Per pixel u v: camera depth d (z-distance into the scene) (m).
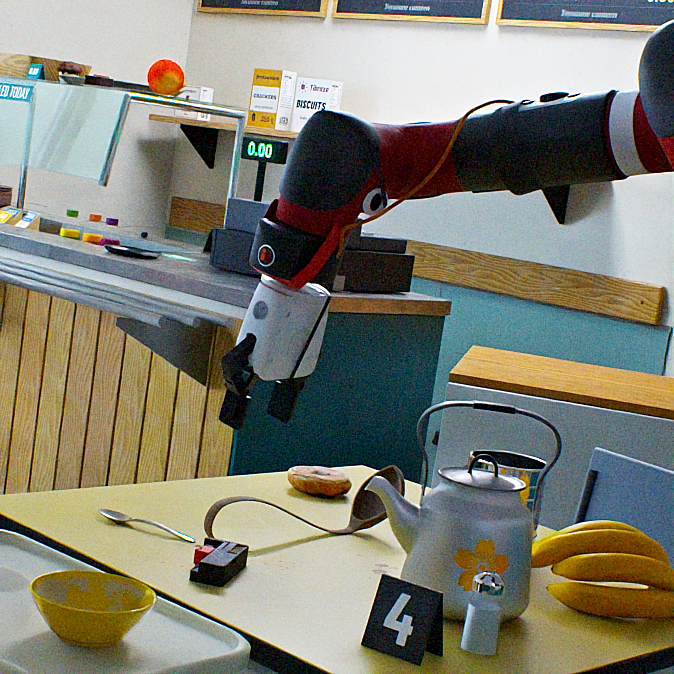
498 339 4.832
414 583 1.463
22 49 5.416
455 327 4.960
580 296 4.579
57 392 3.876
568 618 1.664
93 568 1.559
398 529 1.620
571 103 1.491
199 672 1.322
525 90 4.770
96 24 5.627
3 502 1.824
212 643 1.407
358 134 1.500
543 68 4.720
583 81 4.612
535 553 1.739
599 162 1.470
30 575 1.538
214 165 5.844
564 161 1.490
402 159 1.576
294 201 1.518
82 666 1.301
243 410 1.575
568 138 1.478
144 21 5.785
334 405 3.595
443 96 5.013
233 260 3.784
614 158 1.464
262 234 1.522
